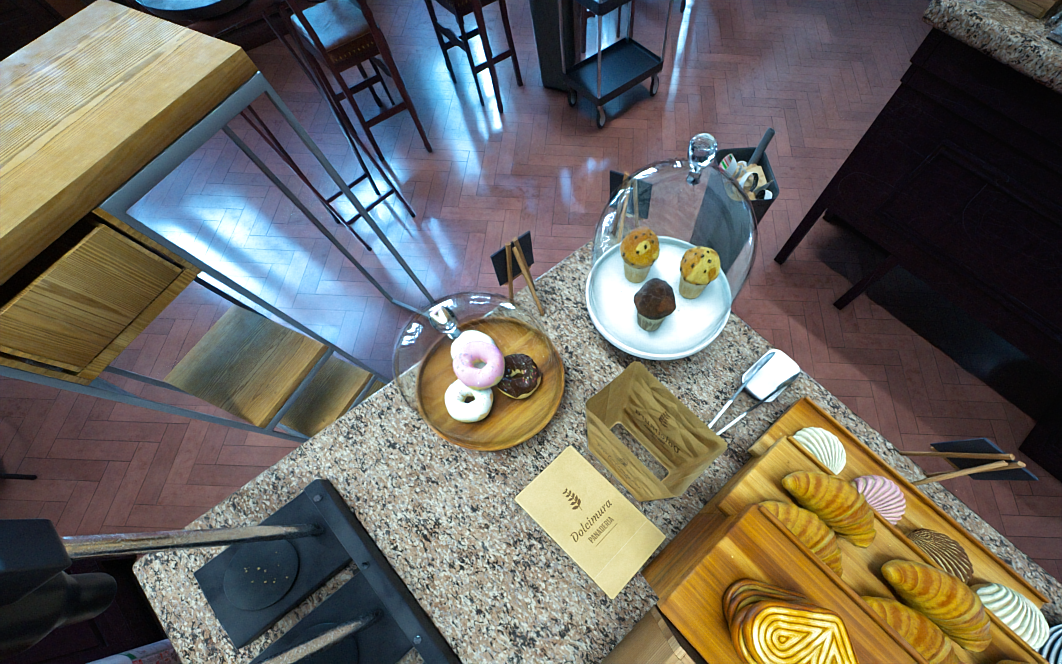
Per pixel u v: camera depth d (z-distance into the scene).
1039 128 0.890
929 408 1.526
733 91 2.131
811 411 0.472
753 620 0.205
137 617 1.180
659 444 0.422
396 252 1.121
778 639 0.202
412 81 2.087
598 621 0.421
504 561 0.439
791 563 0.261
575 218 1.800
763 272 1.726
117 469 1.364
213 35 0.968
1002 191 1.022
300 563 0.418
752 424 0.502
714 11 2.376
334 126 1.958
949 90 0.962
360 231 1.741
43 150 0.540
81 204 0.540
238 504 0.452
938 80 0.965
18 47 1.852
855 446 0.459
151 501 1.331
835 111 2.098
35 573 0.202
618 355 0.530
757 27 2.333
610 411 0.391
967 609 0.279
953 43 0.899
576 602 0.427
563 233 1.769
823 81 2.180
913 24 2.387
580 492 0.451
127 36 0.626
